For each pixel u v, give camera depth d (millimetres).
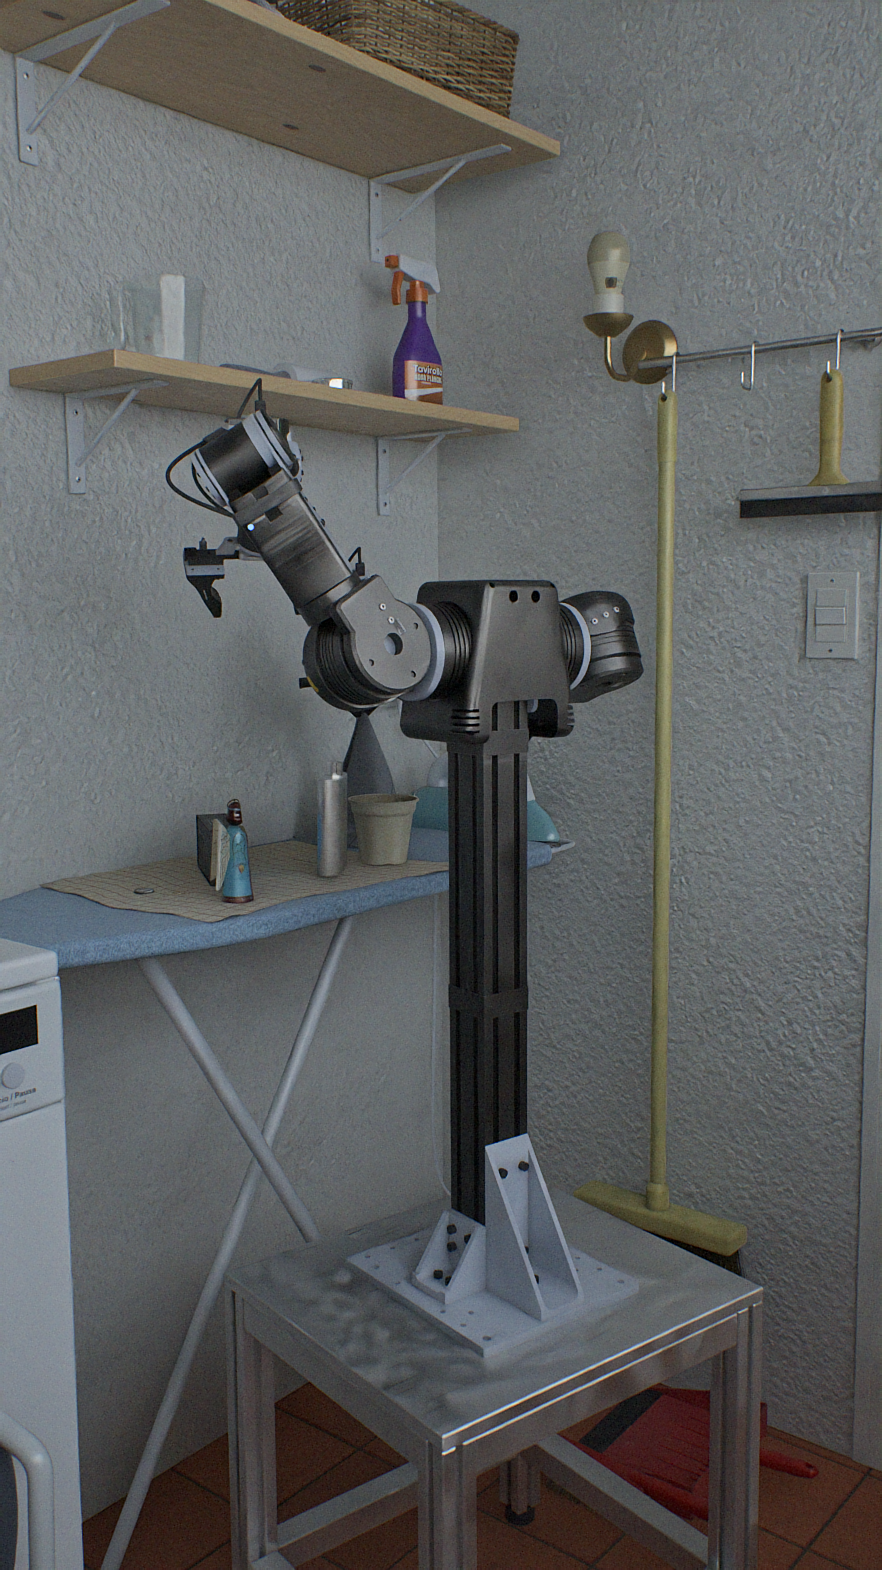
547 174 2095
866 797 1880
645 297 2012
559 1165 2272
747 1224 2063
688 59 1933
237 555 1586
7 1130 1067
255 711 2005
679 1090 2113
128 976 1860
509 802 1460
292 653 2055
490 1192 1484
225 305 1907
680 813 2063
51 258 1688
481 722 1387
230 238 1905
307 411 1881
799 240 1860
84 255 1724
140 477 1815
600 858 2160
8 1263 1077
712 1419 1548
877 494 1764
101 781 1802
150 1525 1861
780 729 1948
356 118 1847
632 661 1514
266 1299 1505
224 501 1304
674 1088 2118
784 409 1897
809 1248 2003
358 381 2123
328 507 2092
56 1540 1133
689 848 2059
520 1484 1840
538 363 2139
